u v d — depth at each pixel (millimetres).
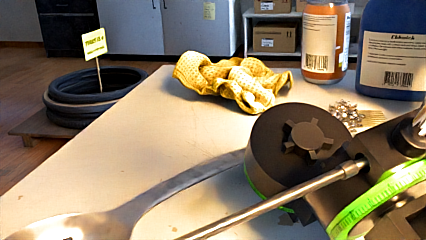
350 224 236
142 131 507
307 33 604
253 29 3807
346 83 626
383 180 227
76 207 371
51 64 4122
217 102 581
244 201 367
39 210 369
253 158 317
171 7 3724
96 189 396
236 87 524
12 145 2533
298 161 316
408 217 242
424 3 504
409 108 532
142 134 500
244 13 3764
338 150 268
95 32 2581
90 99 2407
